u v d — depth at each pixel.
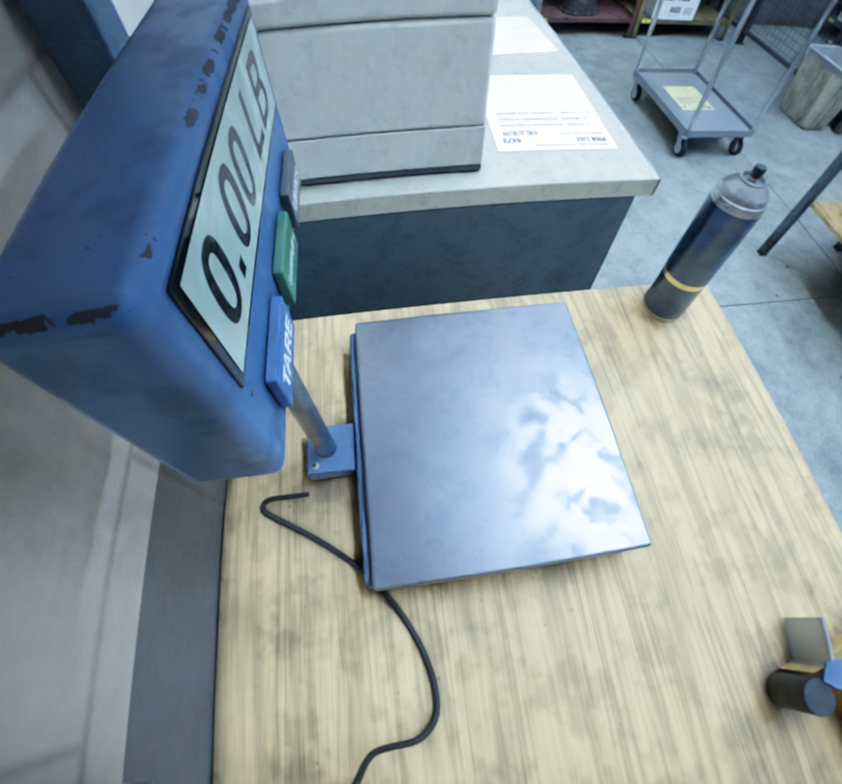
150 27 0.172
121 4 0.360
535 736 0.384
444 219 0.684
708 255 0.508
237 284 0.158
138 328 0.099
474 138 0.605
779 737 0.376
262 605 0.442
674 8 2.916
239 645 0.422
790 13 3.296
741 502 0.493
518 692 0.403
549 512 0.438
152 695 0.310
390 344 0.540
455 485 0.452
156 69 0.150
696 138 2.381
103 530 0.289
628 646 0.421
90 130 0.130
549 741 0.382
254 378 0.172
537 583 0.453
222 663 0.414
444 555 0.418
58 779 0.213
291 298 0.231
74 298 0.094
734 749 0.373
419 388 0.509
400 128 0.579
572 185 0.654
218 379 0.136
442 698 0.401
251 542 0.473
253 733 0.384
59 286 0.096
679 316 0.618
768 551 0.464
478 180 0.647
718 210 0.464
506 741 0.383
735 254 1.900
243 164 0.178
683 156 2.282
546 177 0.652
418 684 0.407
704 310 0.638
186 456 0.167
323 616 0.437
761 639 0.420
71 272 0.098
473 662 0.417
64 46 0.253
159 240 0.108
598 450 0.471
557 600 0.445
